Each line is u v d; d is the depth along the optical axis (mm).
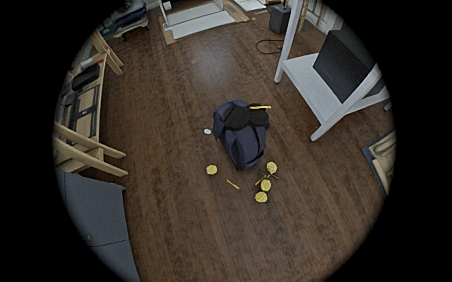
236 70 1281
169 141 1069
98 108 909
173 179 961
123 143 1098
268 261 740
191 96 1211
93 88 997
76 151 629
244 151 632
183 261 772
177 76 1316
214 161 984
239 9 1717
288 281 686
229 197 890
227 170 954
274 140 1005
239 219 839
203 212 869
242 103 635
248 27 1532
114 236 677
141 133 1117
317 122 1029
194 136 1068
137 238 834
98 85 996
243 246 782
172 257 784
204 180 942
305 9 1201
